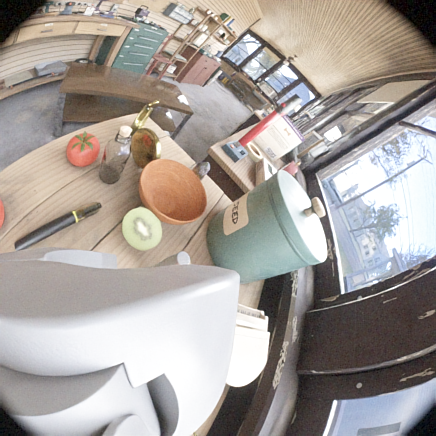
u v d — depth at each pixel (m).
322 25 0.899
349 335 0.199
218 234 0.302
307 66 3.071
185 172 0.301
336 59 1.518
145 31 0.946
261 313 0.247
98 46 0.889
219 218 0.319
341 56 1.305
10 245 0.103
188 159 0.395
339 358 0.180
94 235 0.196
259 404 0.164
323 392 0.170
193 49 2.089
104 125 0.266
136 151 0.265
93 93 0.735
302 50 2.323
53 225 0.147
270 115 0.504
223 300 0.053
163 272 0.051
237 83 5.218
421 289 0.129
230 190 0.575
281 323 0.280
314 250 0.222
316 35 1.284
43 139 0.744
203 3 1.047
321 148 0.851
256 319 0.222
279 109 0.476
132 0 0.511
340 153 0.786
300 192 0.298
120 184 0.252
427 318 0.090
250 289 0.350
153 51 1.370
